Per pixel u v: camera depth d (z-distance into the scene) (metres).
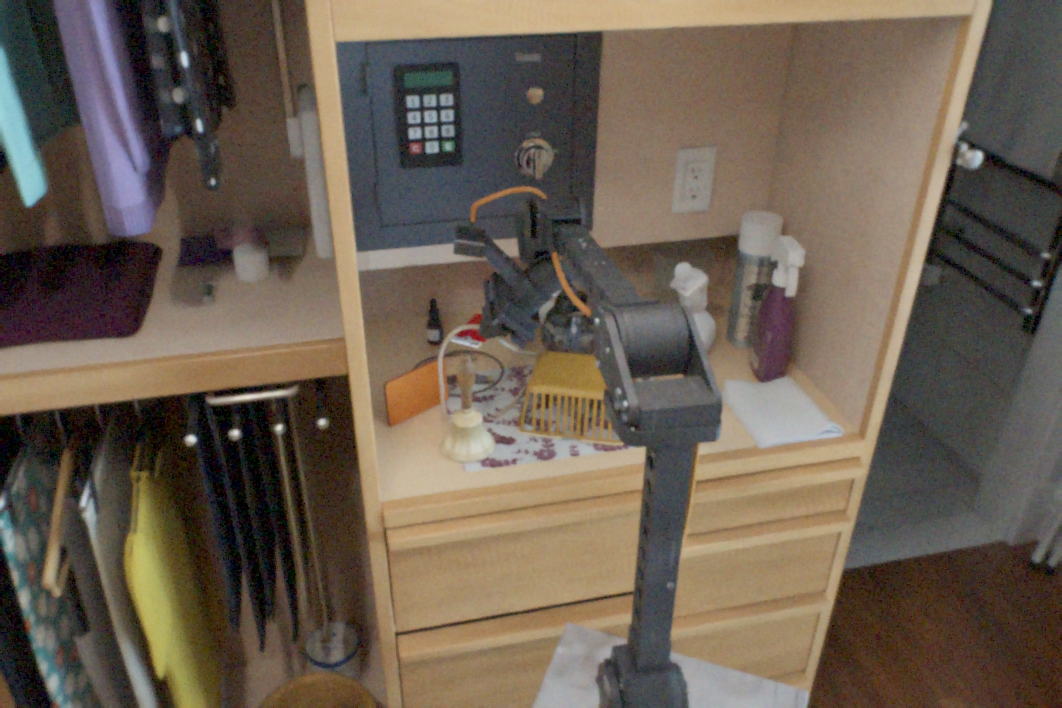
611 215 1.491
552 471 1.268
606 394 0.814
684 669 1.157
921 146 1.135
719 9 0.950
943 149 1.106
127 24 0.967
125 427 1.453
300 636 2.003
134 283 1.264
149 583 1.217
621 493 1.280
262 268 1.330
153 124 1.082
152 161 1.038
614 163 1.444
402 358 1.529
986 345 2.609
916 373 2.946
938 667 2.102
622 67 1.365
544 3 0.905
